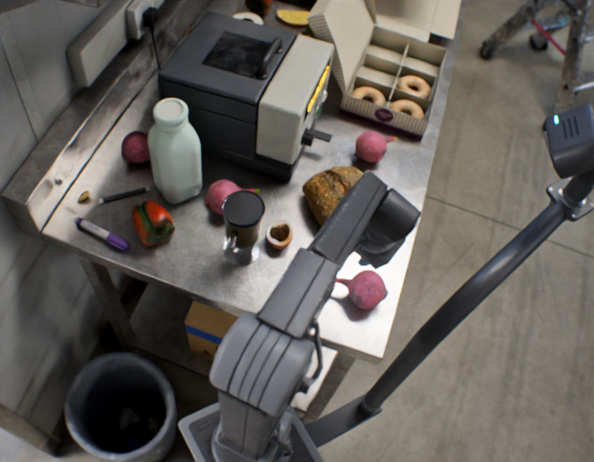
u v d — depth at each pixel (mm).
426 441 1786
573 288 2168
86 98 1134
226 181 1087
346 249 557
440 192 2368
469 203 2352
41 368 1391
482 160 2498
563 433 1826
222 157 1180
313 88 1045
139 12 1144
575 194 684
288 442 745
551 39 2482
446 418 1835
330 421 932
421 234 2239
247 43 1096
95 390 1523
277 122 1034
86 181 1139
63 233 1066
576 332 2057
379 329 1021
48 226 1071
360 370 1908
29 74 946
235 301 1025
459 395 1884
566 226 2342
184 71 1037
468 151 2519
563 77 2461
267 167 1157
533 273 2189
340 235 567
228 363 448
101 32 1070
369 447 1762
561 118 627
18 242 1108
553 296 2138
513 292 2132
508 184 2437
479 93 2758
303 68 1069
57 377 1510
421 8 1522
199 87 1023
